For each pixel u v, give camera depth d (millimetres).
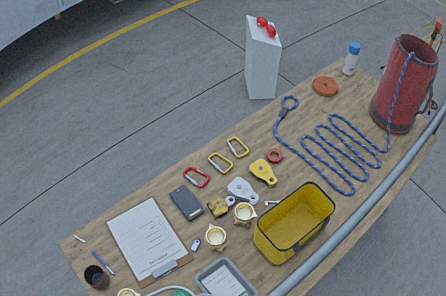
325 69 1868
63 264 2025
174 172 1457
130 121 2770
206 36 3472
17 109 2889
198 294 1151
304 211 1342
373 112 1622
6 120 2806
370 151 1518
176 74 3109
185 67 3168
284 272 1202
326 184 1425
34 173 2452
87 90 3003
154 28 3584
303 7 3900
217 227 1223
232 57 3258
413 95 1382
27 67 3288
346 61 1786
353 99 1730
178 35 3488
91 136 2677
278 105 1691
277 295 905
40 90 3035
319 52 3343
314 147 1540
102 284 1098
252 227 1311
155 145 2625
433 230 2171
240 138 1567
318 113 1664
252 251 1253
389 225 2220
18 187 2367
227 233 1296
